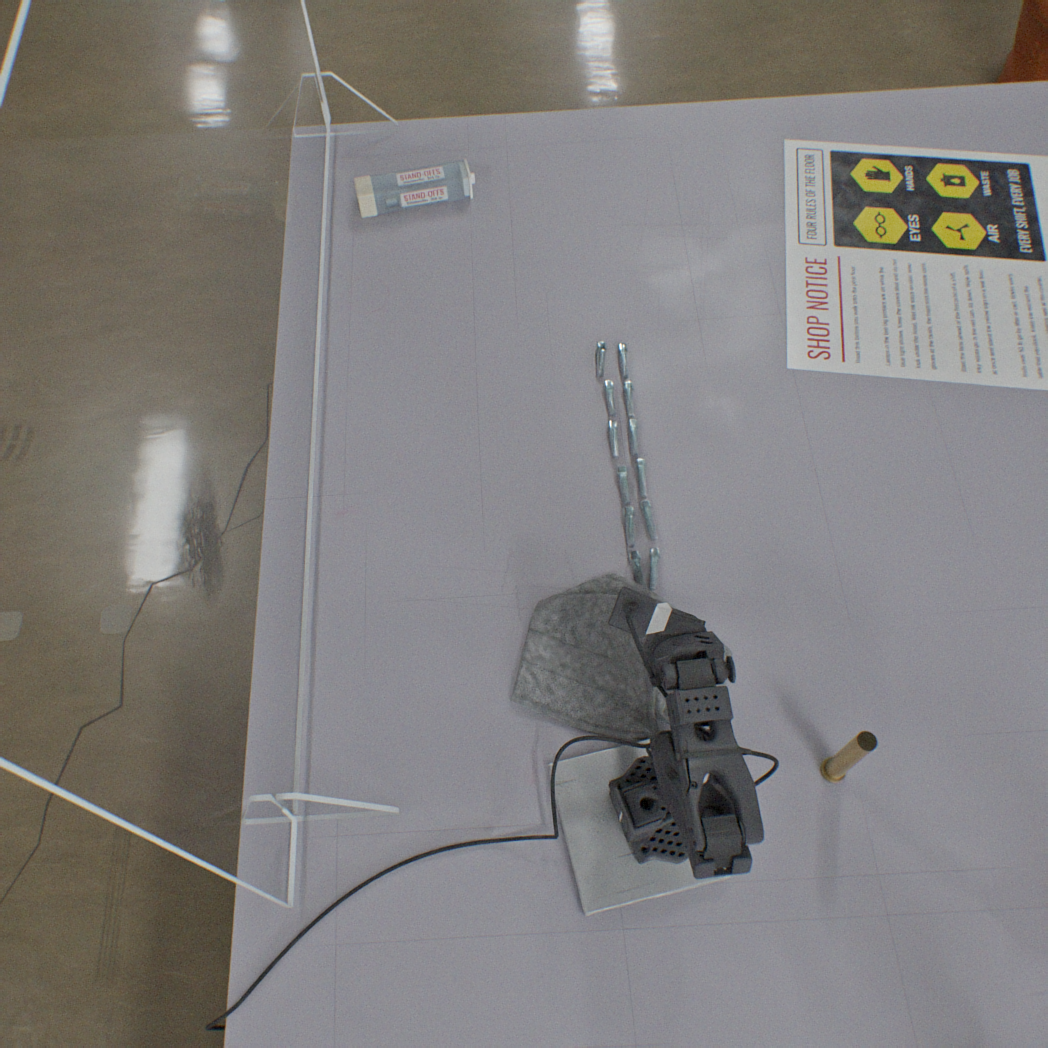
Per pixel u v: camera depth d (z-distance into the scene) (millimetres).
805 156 1430
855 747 909
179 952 1778
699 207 1389
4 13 3102
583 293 1320
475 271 1344
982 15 2967
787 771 1008
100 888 1834
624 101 2828
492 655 1077
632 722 1029
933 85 2825
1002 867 958
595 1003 911
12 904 1825
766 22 2979
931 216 1367
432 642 1087
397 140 1471
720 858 788
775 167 1423
